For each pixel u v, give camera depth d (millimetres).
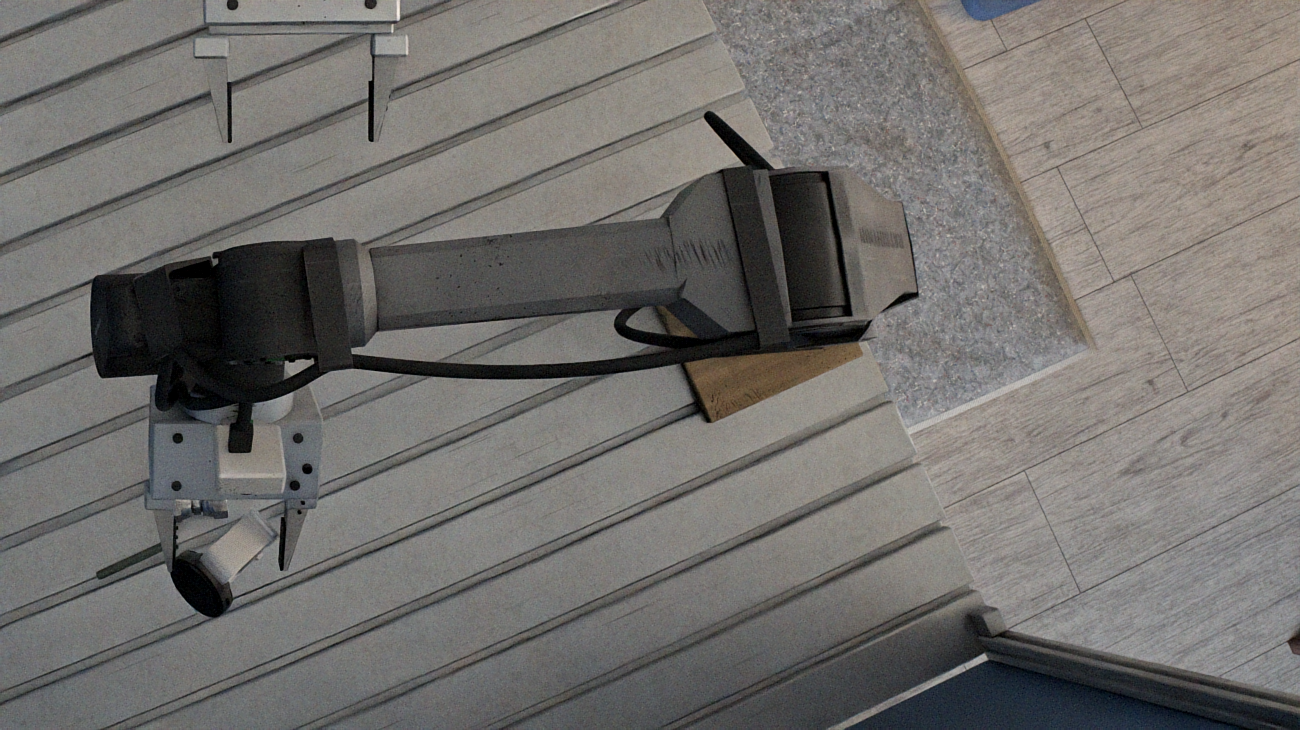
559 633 959
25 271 1013
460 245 615
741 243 594
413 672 955
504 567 980
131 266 1023
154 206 1021
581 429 986
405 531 986
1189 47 1818
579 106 1031
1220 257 1762
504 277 607
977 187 1780
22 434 990
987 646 951
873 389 988
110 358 665
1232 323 1745
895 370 1736
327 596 966
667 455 981
